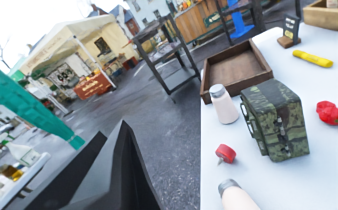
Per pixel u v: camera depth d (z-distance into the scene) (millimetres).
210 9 3768
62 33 4686
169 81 2644
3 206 915
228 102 402
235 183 274
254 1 1721
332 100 334
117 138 75
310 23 603
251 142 354
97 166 60
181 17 3974
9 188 977
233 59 716
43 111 1037
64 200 74
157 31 1998
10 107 899
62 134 1108
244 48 715
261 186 279
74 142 1158
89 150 92
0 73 913
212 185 325
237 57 711
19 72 5896
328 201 225
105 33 7441
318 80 392
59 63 8921
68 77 9251
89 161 90
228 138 397
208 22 3924
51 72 9408
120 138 78
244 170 315
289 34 575
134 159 85
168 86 2486
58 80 9512
